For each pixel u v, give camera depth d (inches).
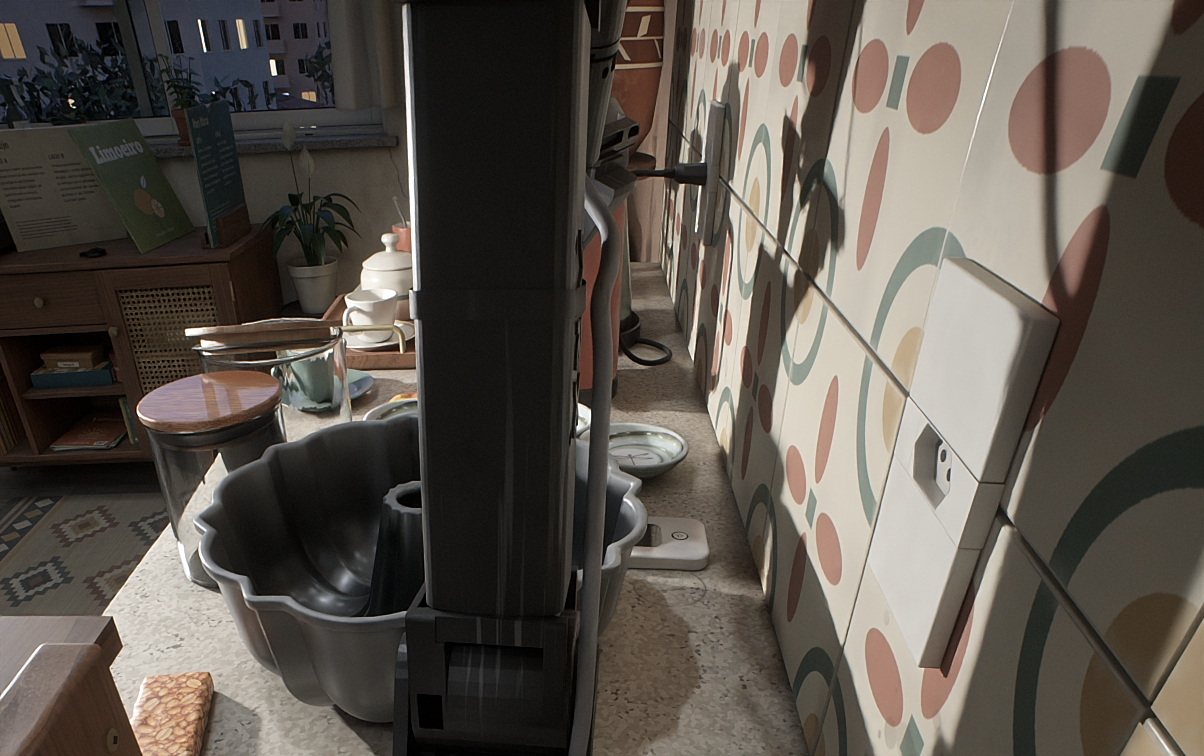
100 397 111.35
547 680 12.68
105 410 111.51
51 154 83.93
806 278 18.93
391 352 37.18
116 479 112.22
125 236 93.79
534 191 9.45
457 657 13.04
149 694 19.79
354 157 91.78
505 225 9.69
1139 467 7.47
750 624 22.39
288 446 21.95
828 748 17.20
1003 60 9.98
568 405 10.93
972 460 10.11
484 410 10.92
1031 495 9.37
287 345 24.72
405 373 37.29
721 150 29.91
